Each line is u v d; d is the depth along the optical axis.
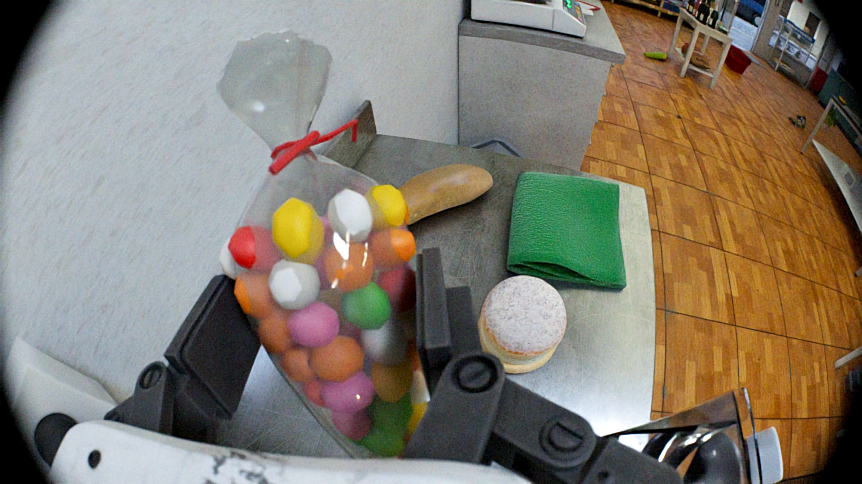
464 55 1.028
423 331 0.072
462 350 0.075
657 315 1.213
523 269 0.394
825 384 0.806
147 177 0.208
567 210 0.417
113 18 0.124
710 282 1.272
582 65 0.913
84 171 0.147
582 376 0.321
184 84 0.216
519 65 0.995
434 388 0.067
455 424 0.053
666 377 1.056
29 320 0.107
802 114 2.512
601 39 0.890
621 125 1.981
